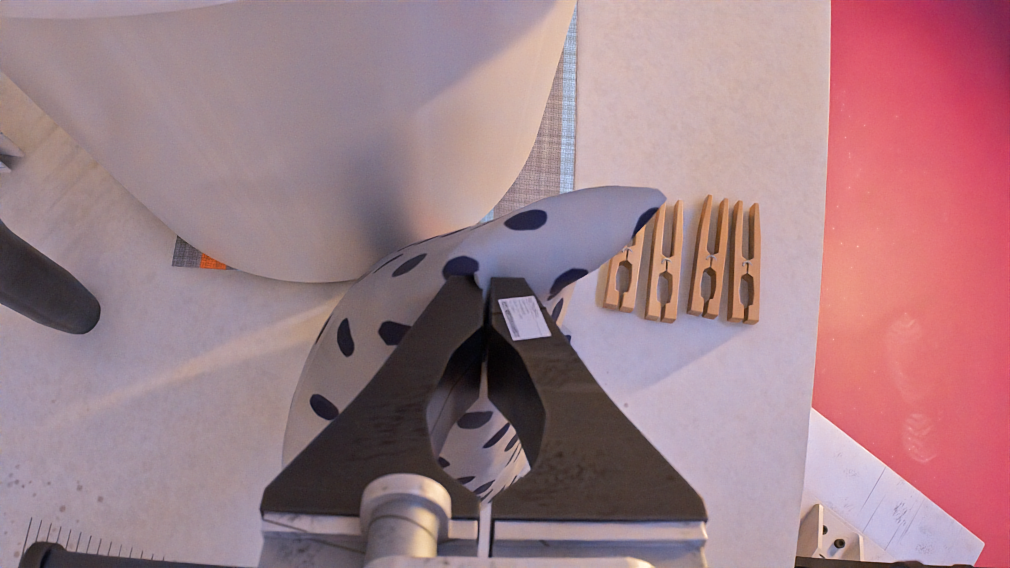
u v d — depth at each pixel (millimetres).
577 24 482
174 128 234
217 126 233
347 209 318
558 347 182
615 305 419
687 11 493
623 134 462
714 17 493
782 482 405
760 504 401
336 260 380
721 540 394
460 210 387
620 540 140
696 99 473
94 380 397
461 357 184
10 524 370
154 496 382
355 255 378
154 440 390
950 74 1525
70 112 240
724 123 469
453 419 193
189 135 239
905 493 782
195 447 391
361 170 286
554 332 187
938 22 1566
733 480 404
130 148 257
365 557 135
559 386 171
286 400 402
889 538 767
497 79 280
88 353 401
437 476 149
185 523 379
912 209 1419
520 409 186
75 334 404
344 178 288
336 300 420
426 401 165
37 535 364
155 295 414
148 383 399
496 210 440
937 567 482
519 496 146
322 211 314
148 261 419
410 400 165
